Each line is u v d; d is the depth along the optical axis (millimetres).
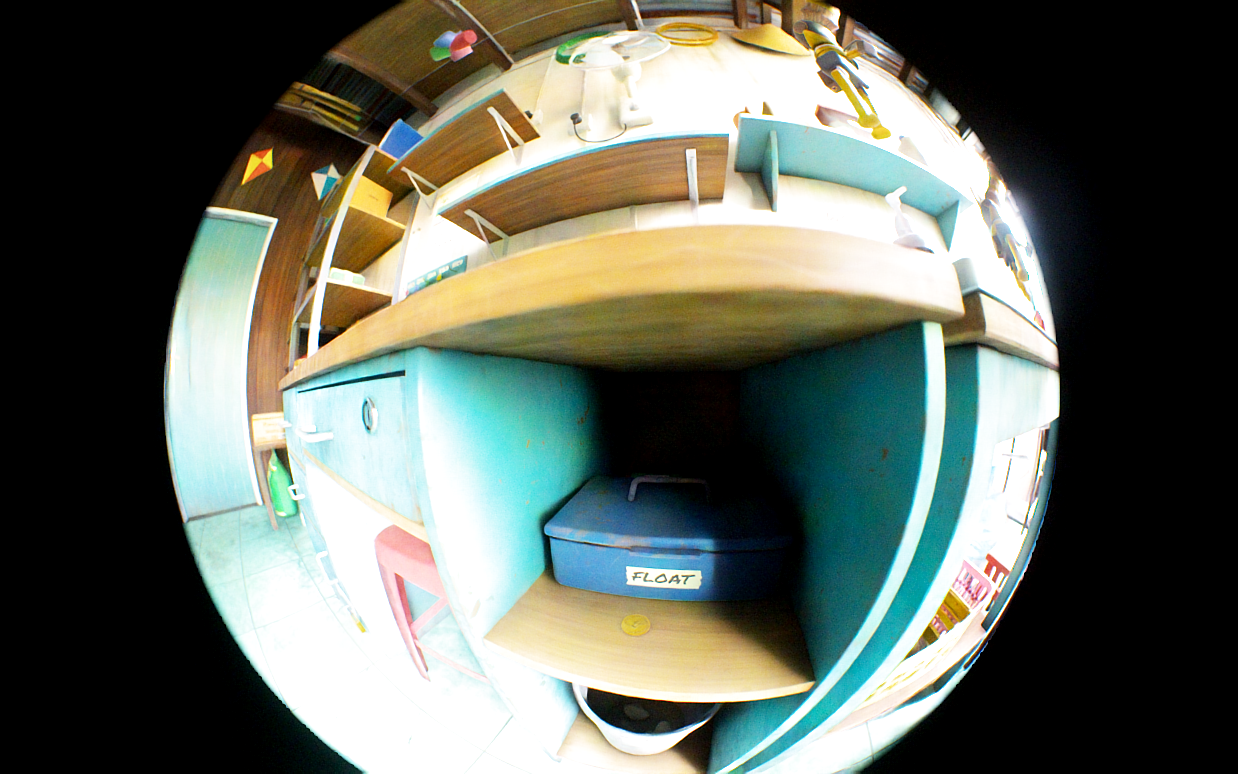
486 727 224
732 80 451
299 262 883
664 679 119
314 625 244
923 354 63
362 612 310
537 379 270
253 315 580
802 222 478
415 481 142
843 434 141
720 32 378
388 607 387
